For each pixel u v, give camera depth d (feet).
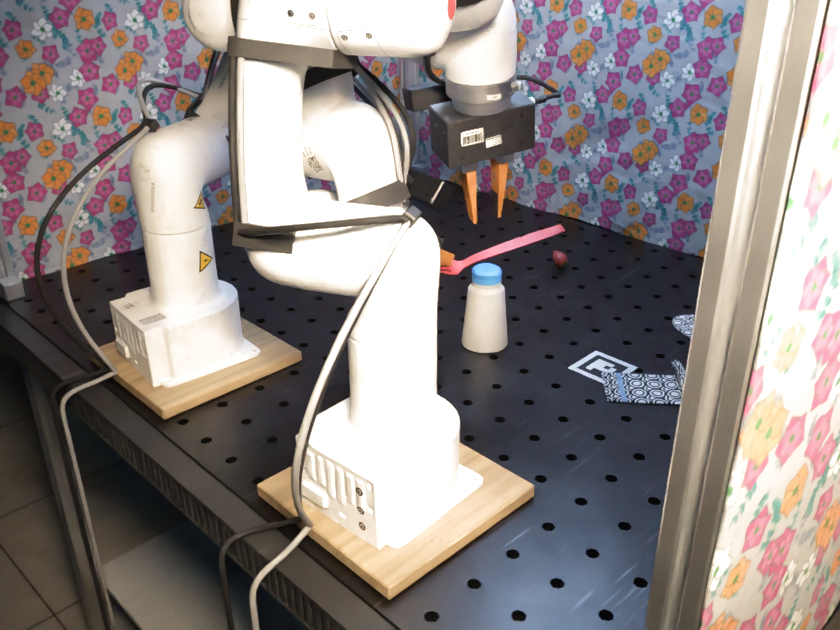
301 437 1.909
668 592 1.448
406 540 2.393
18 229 4.118
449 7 2.030
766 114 1.075
